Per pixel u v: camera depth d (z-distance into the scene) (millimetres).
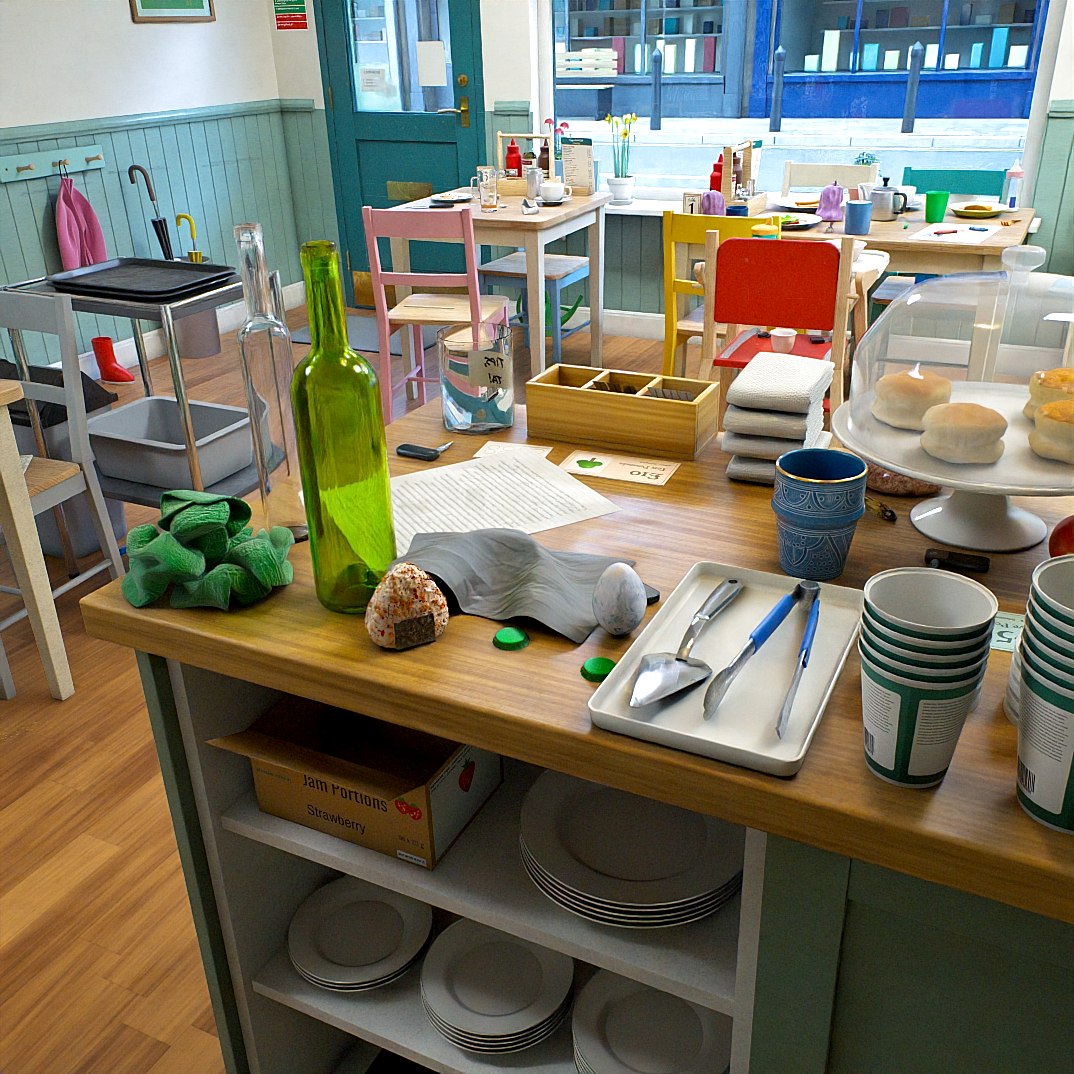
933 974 772
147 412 3060
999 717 786
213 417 2998
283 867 1259
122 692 2503
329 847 1086
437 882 1037
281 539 1029
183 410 2559
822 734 773
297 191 5683
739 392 1143
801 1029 841
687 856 1014
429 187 5336
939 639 654
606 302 5142
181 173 5008
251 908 1217
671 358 3573
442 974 1187
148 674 1040
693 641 861
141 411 3041
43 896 1924
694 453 1247
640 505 1142
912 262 3321
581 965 1244
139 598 975
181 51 4891
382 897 1318
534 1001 1156
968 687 676
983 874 673
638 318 5085
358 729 1243
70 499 3046
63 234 4372
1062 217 4153
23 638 2739
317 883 1331
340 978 1200
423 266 5539
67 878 1962
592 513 1126
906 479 1131
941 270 3294
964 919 732
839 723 784
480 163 5145
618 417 1272
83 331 4665
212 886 1175
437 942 1224
